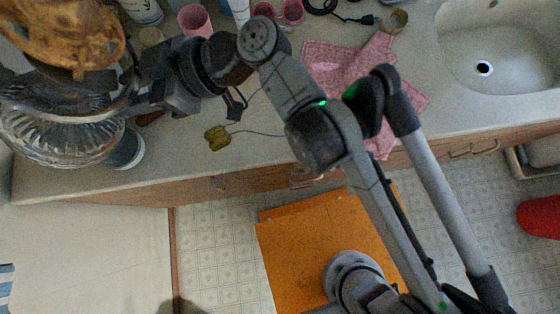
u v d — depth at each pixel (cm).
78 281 65.8
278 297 57.2
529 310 119.6
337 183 132.4
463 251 17.2
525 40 77.7
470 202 131.1
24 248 53.8
